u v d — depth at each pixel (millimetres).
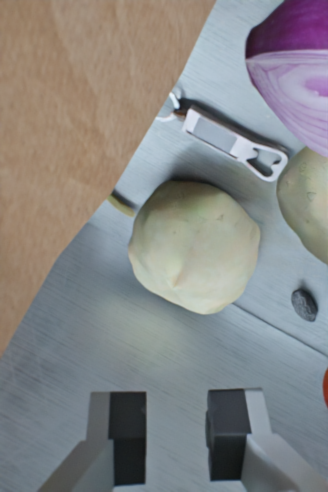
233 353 506
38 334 466
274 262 450
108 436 157
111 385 467
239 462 167
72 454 151
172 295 457
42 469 430
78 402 455
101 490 158
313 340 519
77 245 503
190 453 464
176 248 404
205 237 392
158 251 409
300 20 220
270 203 398
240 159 368
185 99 354
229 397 171
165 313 502
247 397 172
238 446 163
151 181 431
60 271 490
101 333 480
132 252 444
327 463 493
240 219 397
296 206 330
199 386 487
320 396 514
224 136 357
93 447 153
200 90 344
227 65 322
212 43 314
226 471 168
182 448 464
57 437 441
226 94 338
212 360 498
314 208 317
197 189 394
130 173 434
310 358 525
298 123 256
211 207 388
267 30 236
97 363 470
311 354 527
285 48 223
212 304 441
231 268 404
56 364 461
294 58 233
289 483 151
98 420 161
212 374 494
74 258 498
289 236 418
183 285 423
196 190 394
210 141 365
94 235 511
